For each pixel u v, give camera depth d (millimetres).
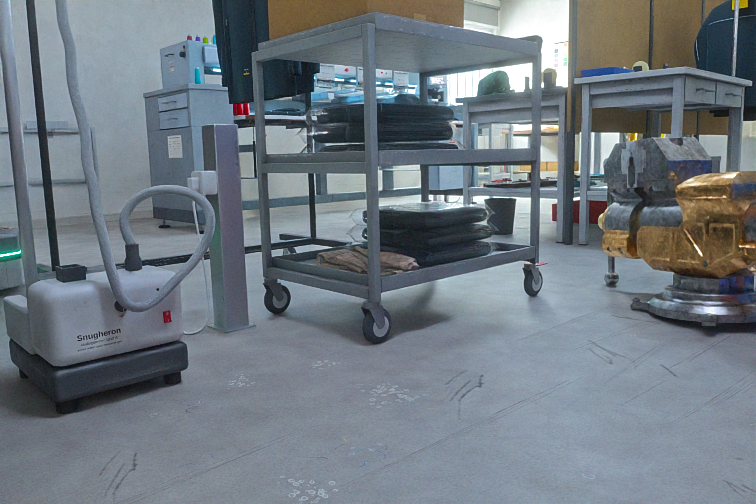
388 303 2197
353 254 1960
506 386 1390
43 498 963
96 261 3280
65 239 4262
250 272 2857
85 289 1280
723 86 3323
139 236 4326
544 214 5157
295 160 1903
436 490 966
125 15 5427
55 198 5188
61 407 1287
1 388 1444
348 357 1619
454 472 1020
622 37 3664
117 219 5549
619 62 3667
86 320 1281
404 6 1705
